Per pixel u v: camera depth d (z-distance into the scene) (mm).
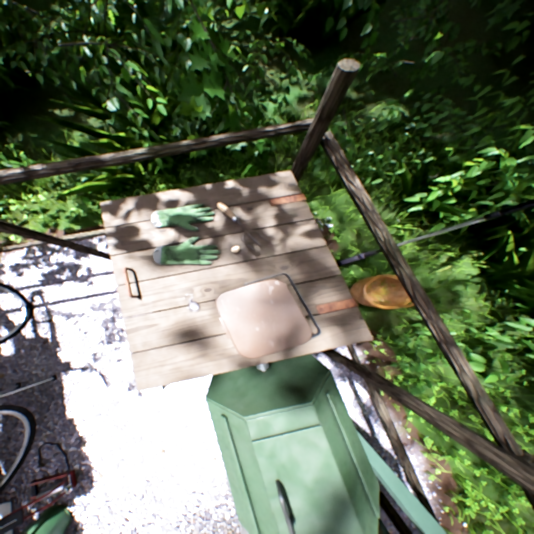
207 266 613
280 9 1456
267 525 377
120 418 1181
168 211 642
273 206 665
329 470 370
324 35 1556
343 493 362
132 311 578
